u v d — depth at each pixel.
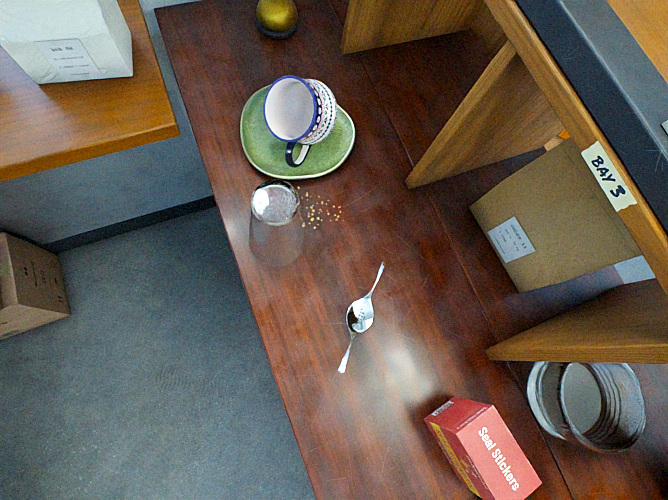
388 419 0.498
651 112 0.251
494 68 0.356
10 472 1.157
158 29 0.703
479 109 0.414
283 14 0.636
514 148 0.612
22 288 1.088
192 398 1.296
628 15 0.328
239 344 1.372
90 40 0.491
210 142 0.589
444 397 0.517
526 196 0.494
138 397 1.274
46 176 0.968
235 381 1.332
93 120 0.542
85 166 0.992
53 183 1.006
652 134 0.246
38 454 1.182
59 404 1.234
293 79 0.504
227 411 1.298
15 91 0.540
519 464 0.408
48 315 1.231
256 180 0.579
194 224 1.488
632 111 0.252
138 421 1.252
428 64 0.700
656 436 0.539
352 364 0.514
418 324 0.544
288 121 0.594
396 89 0.671
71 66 0.525
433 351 0.534
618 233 0.420
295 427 0.480
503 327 0.560
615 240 0.424
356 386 0.506
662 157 0.244
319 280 0.544
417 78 0.686
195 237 1.473
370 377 0.512
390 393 0.509
